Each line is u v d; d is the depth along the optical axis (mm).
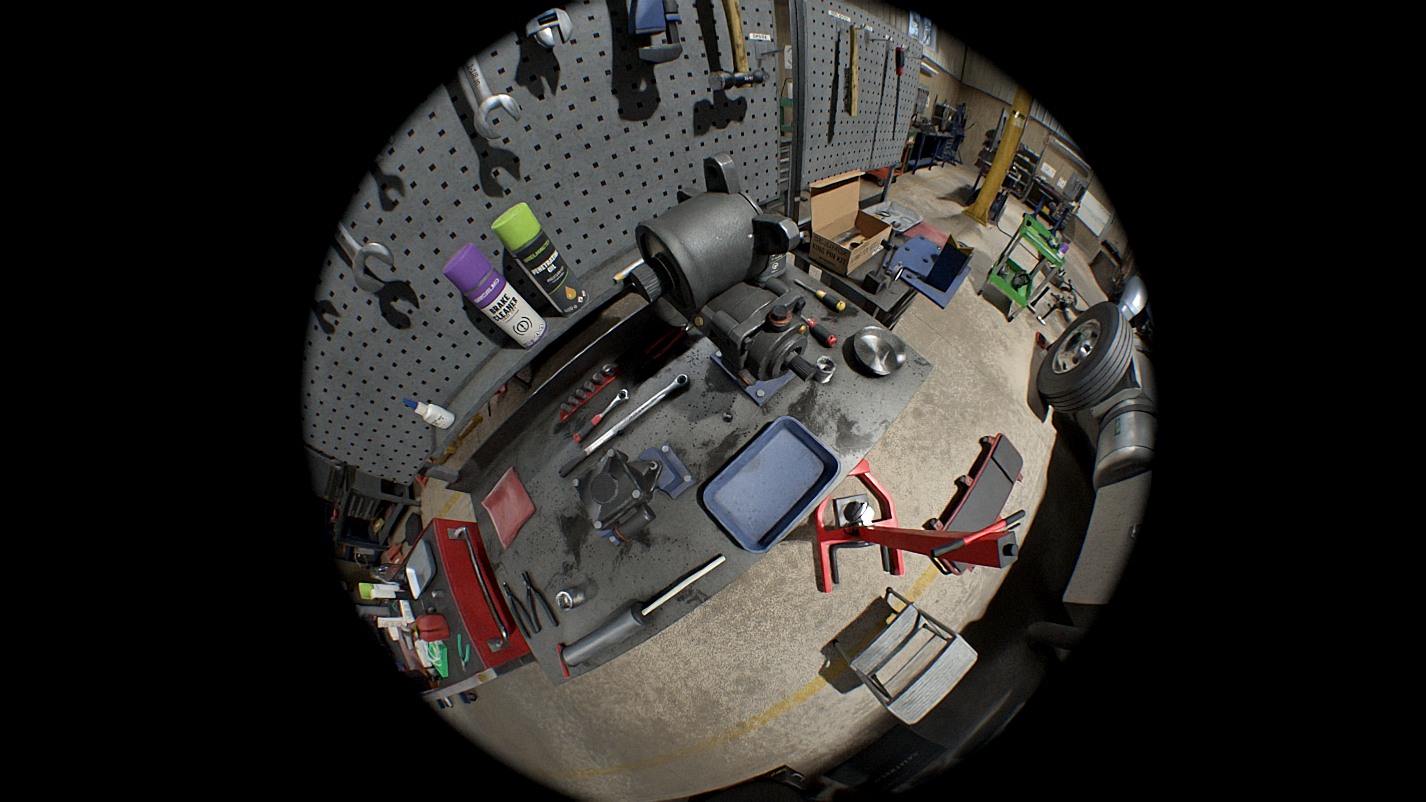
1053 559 801
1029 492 1069
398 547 1193
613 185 354
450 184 165
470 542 527
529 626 418
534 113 174
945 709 571
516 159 214
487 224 254
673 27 131
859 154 625
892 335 616
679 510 533
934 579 1018
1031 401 1322
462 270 223
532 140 207
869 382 609
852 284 758
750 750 677
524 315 349
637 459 591
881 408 577
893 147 672
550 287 348
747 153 452
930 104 2506
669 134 332
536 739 585
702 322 364
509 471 595
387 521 1236
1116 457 451
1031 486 1080
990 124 2389
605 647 372
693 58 217
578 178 305
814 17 164
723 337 345
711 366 677
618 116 256
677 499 544
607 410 643
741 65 232
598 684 917
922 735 506
